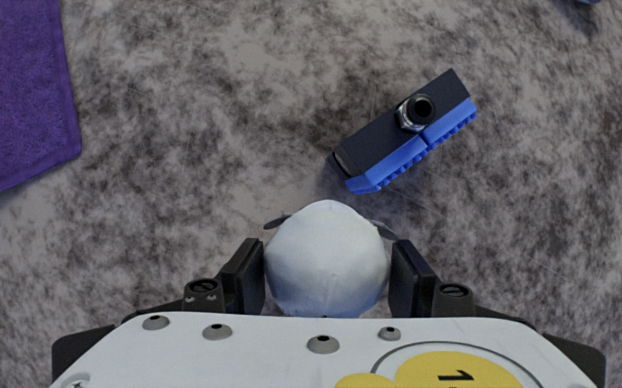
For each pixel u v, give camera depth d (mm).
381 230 143
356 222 133
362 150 147
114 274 191
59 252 190
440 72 200
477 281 200
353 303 119
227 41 195
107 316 191
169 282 193
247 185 195
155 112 193
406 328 62
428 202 199
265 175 195
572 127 204
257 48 196
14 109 183
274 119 196
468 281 200
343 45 198
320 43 197
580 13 207
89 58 191
